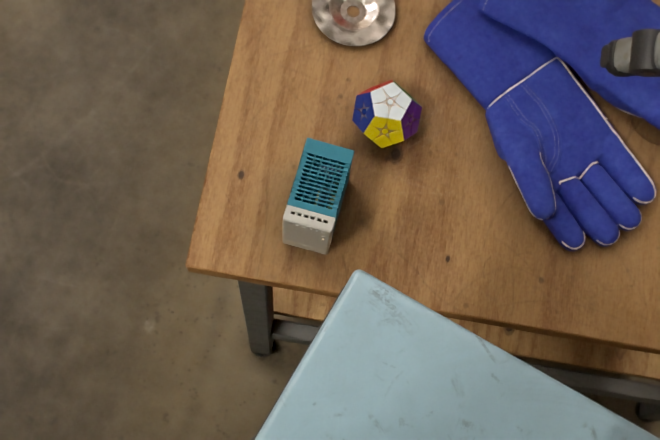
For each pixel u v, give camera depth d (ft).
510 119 3.536
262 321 4.796
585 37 3.611
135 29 6.377
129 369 5.752
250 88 3.534
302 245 3.339
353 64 3.615
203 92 6.312
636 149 3.665
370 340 1.982
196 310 5.902
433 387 1.971
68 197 6.000
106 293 5.862
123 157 6.118
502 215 3.519
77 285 5.853
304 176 3.151
